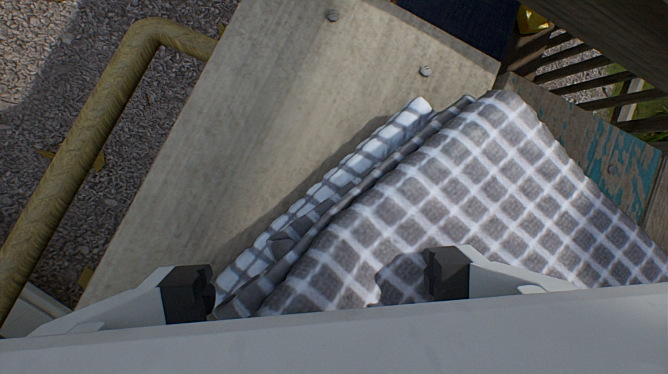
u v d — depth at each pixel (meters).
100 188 0.789
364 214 0.117
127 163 0.805
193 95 0.154
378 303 0.113
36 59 0.751
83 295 0.142
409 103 0.165
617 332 0.056
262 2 0.163
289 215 0.149
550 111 0.217
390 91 0.184
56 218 0.208
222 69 0.158
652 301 0.064
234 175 0.159
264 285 0.107
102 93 0.211
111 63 0.214
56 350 0.057
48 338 0.061
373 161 0.155
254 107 0.162
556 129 0.219
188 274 0.102
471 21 0.635
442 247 0.115
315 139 0.171
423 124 0.165
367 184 0.129
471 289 0.103
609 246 0.141
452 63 0.195
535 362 0.050
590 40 0.263
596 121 0.229
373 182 0.130
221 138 0.158
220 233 0.158
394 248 0.120
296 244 0.114
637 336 0.055
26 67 0.746
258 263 0.142
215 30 0.863
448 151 0.125
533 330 0.057
